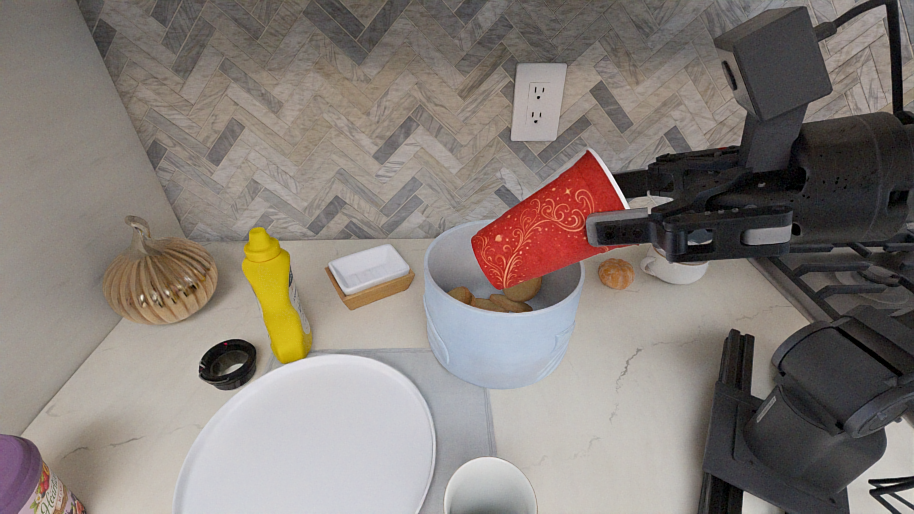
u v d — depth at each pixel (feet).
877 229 0.710
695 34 1.980
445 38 1.961
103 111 1.970
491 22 1.925
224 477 1.393
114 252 2.031
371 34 1.940
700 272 2.164
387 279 2.108
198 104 2.106
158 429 1.568
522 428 1.584
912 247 2.323
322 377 1.733
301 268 2.402
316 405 1.626
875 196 0.677
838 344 1.129
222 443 1.490
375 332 1.991
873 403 1.010
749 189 0.772
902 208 0.677
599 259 2.484
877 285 2.021
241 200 2.449
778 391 1.263
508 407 1.659
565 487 1.404
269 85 2.062
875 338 1.137
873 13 1.938
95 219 1.920
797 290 2.213
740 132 2.287
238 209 2.485
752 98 0.691
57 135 1.728
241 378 1.675
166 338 1.950
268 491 1.357
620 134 2.277
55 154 1.719
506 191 2.469
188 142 2.224
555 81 2.080
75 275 1.809
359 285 2.030
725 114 2.223
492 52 2.005
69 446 1.506
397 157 2.318
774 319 2.068
